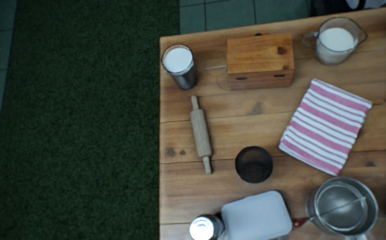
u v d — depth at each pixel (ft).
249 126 3.146
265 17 6.793
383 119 2.947
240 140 3.122
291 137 2.970
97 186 6.348
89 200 6.294
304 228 2.800
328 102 3.039
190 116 3.196
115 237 5.997
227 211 2.788
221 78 3.347
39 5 7.965
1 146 6.997
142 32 7.213
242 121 3.174
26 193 6.574
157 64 6.908
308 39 3.301
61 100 7.071
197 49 3.497
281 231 2.670
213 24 6.970
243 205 2.778
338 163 2.833
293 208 2.860
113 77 7.008
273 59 2.859
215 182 3.047
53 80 7.259
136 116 6.639
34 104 7.162
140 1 7.469
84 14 7.646
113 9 7.539
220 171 3.068
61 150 6.717
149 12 7.336
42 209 6.413
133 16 7.382
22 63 7.546
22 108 7.186
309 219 2.537
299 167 2.952
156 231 5.895
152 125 6.518
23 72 7.467
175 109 3.337
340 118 2.971
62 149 6.720
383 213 2.729
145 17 7.316
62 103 7.044
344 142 2.893
